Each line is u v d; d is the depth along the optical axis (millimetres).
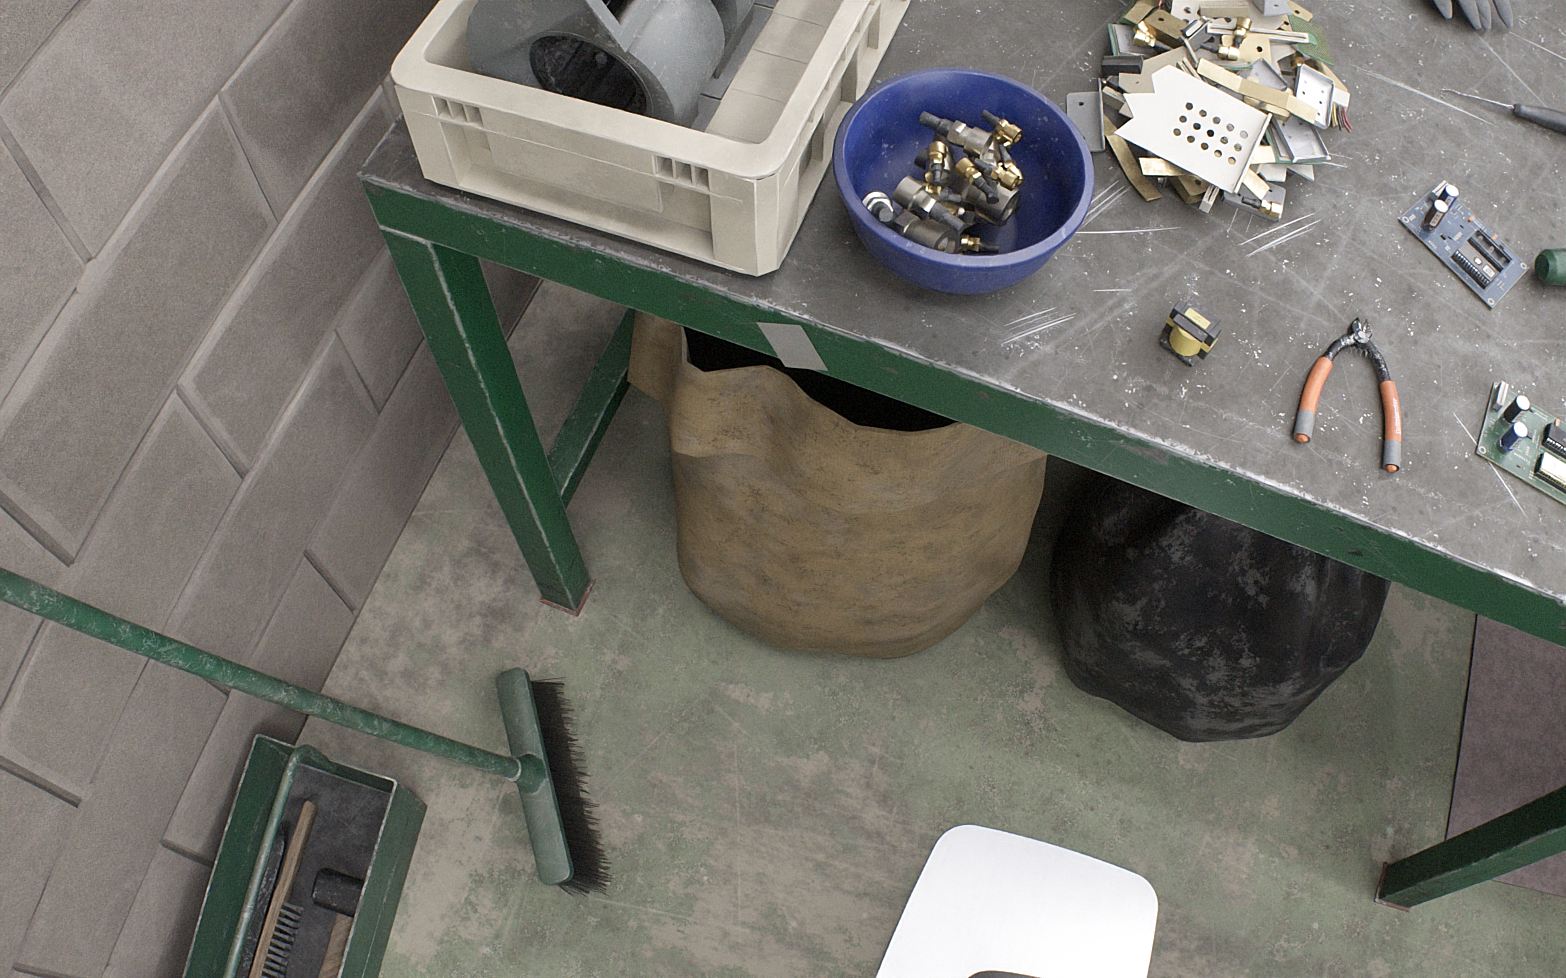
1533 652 1679
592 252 865
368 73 1228
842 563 1312
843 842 1554
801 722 1619
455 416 1763
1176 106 865
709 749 1600
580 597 1664
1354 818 1577
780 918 1509
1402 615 1706
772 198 771
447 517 1723
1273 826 1572
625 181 792
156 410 1077
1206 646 1330
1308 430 805
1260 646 1300
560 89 818
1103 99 932
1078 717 1633
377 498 1603
